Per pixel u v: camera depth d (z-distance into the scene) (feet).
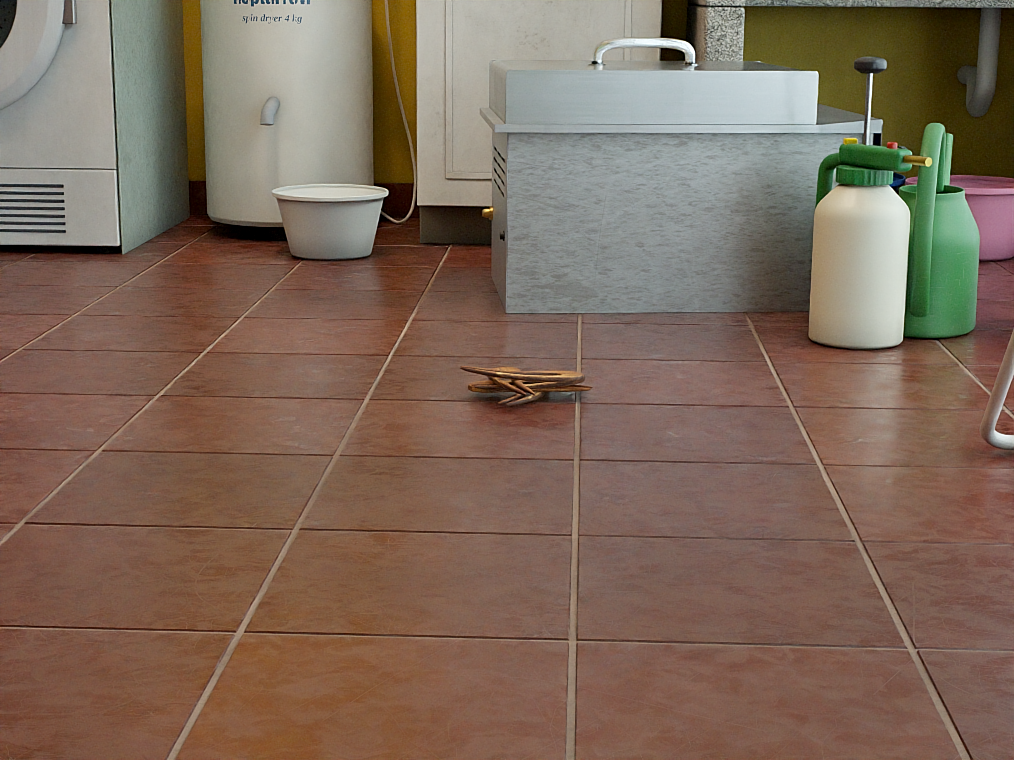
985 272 9.877
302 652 4.107
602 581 4.618
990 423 5.811
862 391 6.868
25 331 7.964
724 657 4.095
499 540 4.960
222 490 5.437
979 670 4.025
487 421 6.346
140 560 4.765
